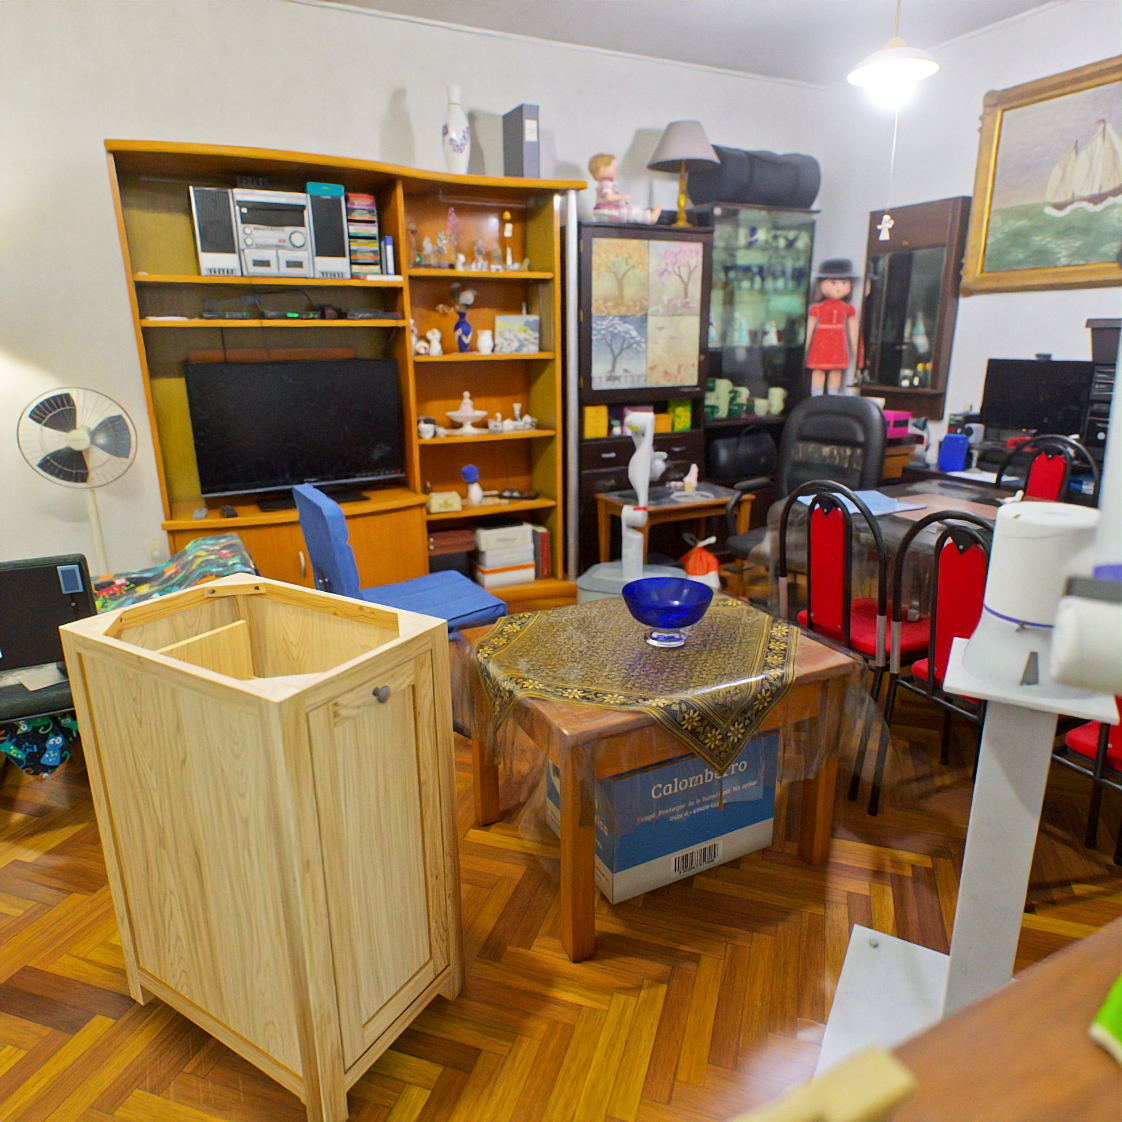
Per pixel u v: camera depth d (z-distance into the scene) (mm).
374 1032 1495
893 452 4318
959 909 1461
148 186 3336
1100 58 3464
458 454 4249
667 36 3924
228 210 3177
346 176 3375
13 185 3166
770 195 4362
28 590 1962
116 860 1610
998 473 3438
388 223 3636
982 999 678
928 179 4265
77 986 1769
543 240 3946
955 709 2079
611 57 4134
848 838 2243
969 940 1467
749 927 1915
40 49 3105
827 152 4848
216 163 3110
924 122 4244
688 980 1762
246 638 1744
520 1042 1614
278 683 1245
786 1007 1691
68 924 1952
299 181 3483
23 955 1859
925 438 4489
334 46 3550
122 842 1594
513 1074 1546
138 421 3560
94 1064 1582
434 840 1572
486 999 1717
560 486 4185
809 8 3609
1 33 3044
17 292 3254
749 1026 1646
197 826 1418
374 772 1403
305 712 1234
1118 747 1700
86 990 1757
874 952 1821
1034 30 3691
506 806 2405
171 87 3319
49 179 3212
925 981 1742
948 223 4079
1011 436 4036
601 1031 1637
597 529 4337
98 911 1994
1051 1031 648
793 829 2285
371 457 3744
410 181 3494
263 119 3494
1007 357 4000
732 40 3990
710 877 2088
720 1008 1690
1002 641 1294
